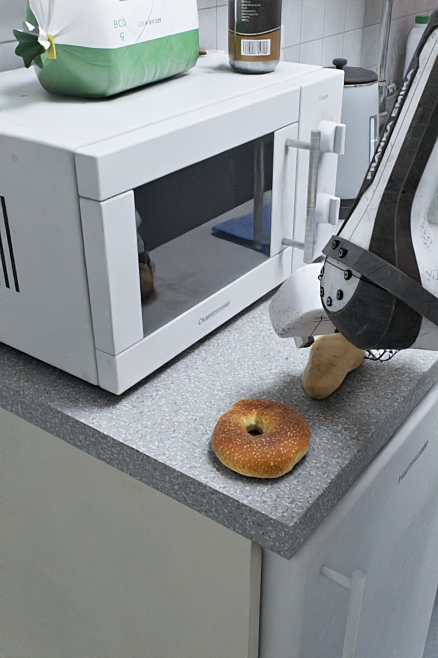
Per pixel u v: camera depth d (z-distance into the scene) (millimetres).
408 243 490
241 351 850
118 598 848
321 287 542
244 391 780
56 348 780
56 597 951
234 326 901
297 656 735
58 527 864
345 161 1172
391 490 841
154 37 806
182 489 680
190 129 715
